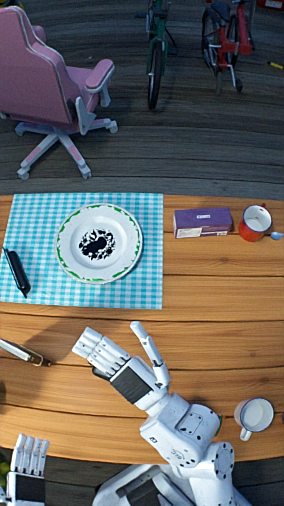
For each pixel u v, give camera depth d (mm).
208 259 976
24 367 871
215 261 973
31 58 1222
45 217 1046
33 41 1183
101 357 569
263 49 2563
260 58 2493
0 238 1025
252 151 2064
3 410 822
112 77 2387
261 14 2874
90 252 987
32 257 995
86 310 930
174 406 518
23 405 830
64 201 1066
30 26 1118
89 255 983
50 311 931
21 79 1373
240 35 1824
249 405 806
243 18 1830
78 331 908
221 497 487
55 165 2061
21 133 2147
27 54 1204
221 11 1731
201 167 2018
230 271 959
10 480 523
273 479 1320
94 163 2053
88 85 1566
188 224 937
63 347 891
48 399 836
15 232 1030
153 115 2202
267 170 2003
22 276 945
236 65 2438
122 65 2455
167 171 2012
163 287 949
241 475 1346
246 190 1948
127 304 932
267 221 960
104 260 976
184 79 2356
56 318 923
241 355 866
